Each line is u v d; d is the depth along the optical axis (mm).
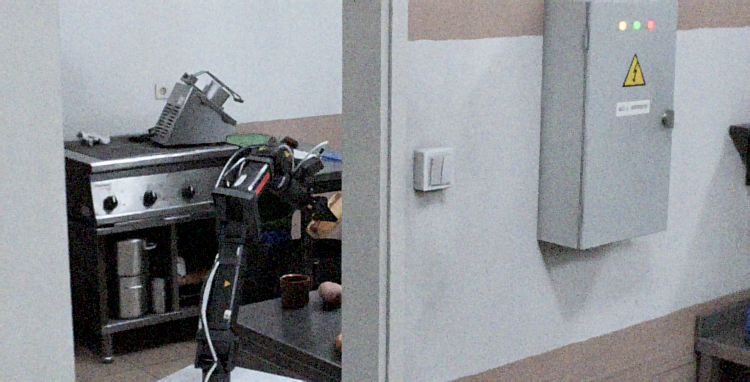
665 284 3019
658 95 2651
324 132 6963
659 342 3043
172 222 5473
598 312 2852
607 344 2896
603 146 2549
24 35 887
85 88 5917
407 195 2383
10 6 876
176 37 6217
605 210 2587
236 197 2515
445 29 2382
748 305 3271
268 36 6600
